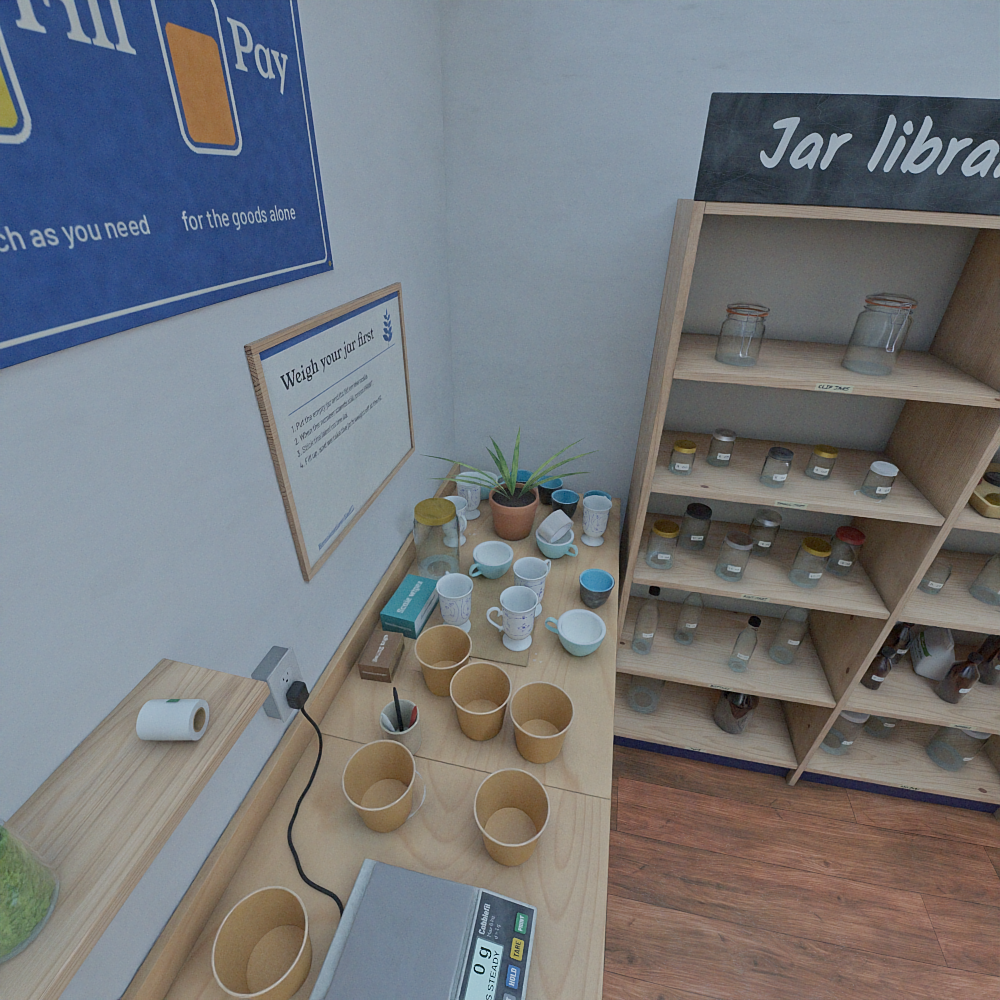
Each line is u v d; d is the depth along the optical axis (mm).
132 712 542
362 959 634
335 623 1053
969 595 1369
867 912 1430
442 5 1153
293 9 671
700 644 1724
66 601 481
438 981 616
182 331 579
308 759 928
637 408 1565
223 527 689
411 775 841
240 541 728
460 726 984
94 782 475
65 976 356
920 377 1093
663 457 1398
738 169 896
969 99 772
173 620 620
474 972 636
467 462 1807
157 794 467
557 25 1128
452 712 1017
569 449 1691
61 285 434
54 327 434
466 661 1020
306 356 819
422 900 692
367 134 924
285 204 719
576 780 899
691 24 1075
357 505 1071
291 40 678
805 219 1199
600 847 805
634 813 1688
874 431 1418
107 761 493
